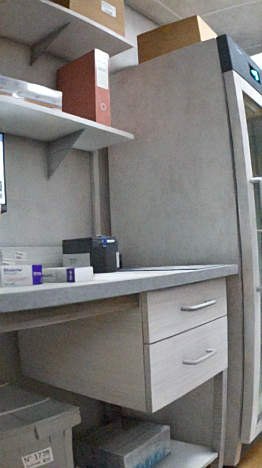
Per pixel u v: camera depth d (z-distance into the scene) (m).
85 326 1.064
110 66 1.915
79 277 0.826
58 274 0.830
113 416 1.612
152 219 1.621
